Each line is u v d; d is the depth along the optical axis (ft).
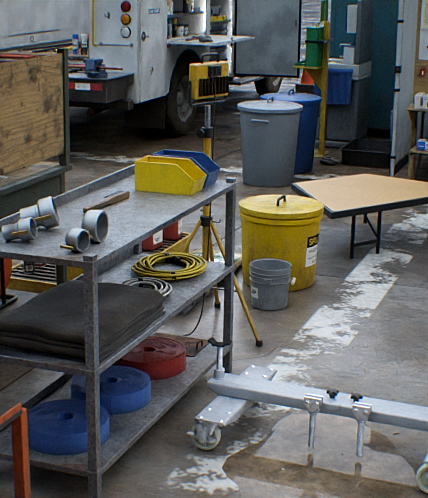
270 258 19.396
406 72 29.149
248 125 28.746
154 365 14.502
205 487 12.556
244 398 13.851
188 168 14.794
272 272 18.693
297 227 19.620
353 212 21.482
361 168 31.930
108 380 13.947
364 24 34.332
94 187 14.597
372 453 13.481
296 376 15.968
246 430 14.112
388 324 18.303
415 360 16.666
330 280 20.758
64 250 11.642
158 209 13.589
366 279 20.850
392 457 13.375
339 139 35.167
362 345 17.289
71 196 13.988
